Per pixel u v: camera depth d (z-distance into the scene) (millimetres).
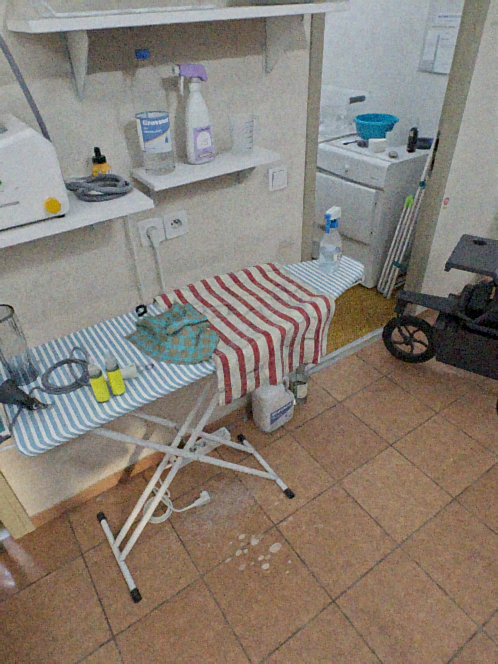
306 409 2190
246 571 1583
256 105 1394
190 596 1524
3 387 1021
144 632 1442
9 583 1581
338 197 2853
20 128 880
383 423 2101
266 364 1253
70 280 1330
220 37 1230
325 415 2154
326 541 1659
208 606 1497
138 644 1416
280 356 1271
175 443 1550
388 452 1968
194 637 1426
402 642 1394
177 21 949
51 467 1647
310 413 2168
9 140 855
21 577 1596
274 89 1402
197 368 1143
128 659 1385
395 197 2681
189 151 1249
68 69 1063
